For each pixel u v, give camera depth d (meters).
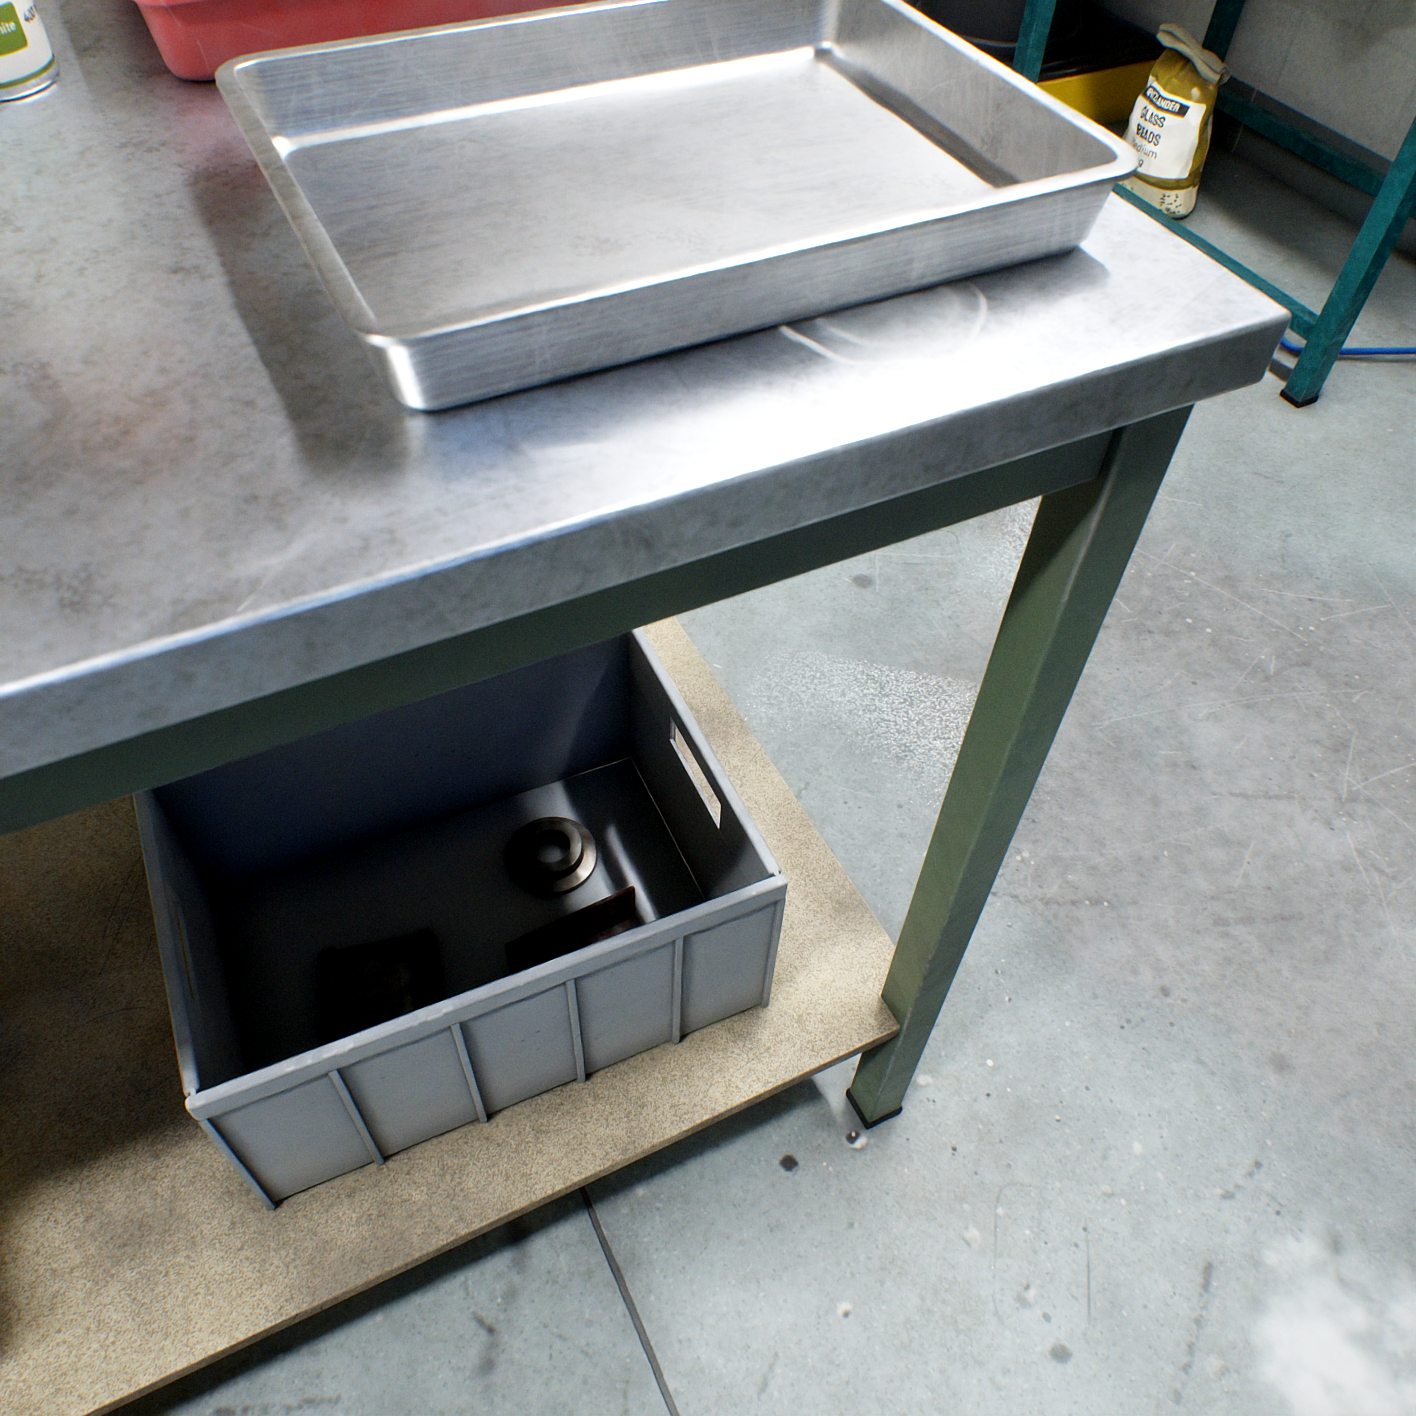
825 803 1.396
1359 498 1.794
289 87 0.532
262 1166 0.819
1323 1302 1.049
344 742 0.966
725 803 0.886
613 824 1.094
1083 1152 1.132
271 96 0.531
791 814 1.116
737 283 0.430
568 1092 0.934
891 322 0.465
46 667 0.336
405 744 0.998
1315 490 1.804
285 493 0.388
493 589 0.386
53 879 1.051
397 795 1.043
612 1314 1.030
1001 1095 1.167
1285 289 2.193
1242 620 1.615
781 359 0.446
